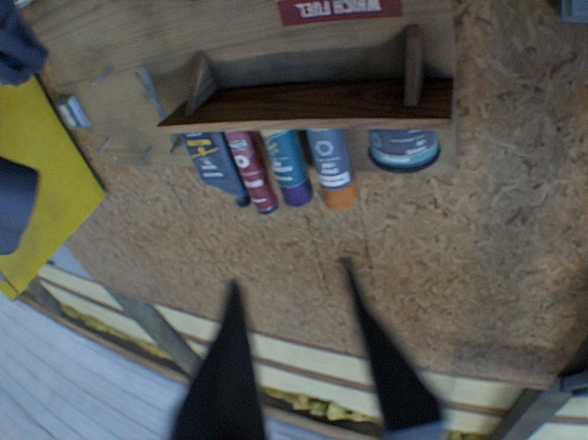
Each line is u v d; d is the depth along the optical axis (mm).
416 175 731
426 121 464
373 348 124
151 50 712
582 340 872
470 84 559
